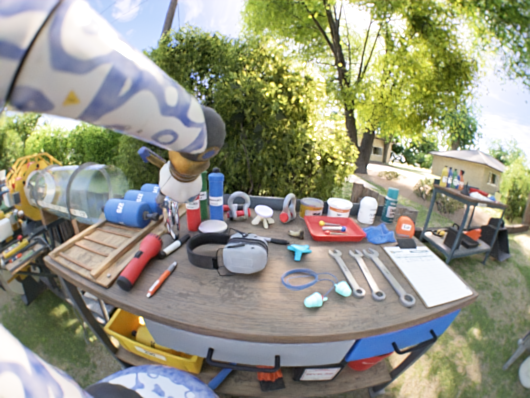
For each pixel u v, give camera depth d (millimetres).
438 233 1693
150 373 240
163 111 124
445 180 1507
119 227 549
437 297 322
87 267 318
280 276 451
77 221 595
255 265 430
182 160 249
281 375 542
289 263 507
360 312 331
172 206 510
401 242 585
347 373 544
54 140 3119
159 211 677
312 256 545
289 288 394
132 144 2109
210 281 409
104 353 537
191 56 2293
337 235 619
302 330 296
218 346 303
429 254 523
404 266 471
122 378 197
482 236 1668
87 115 72
